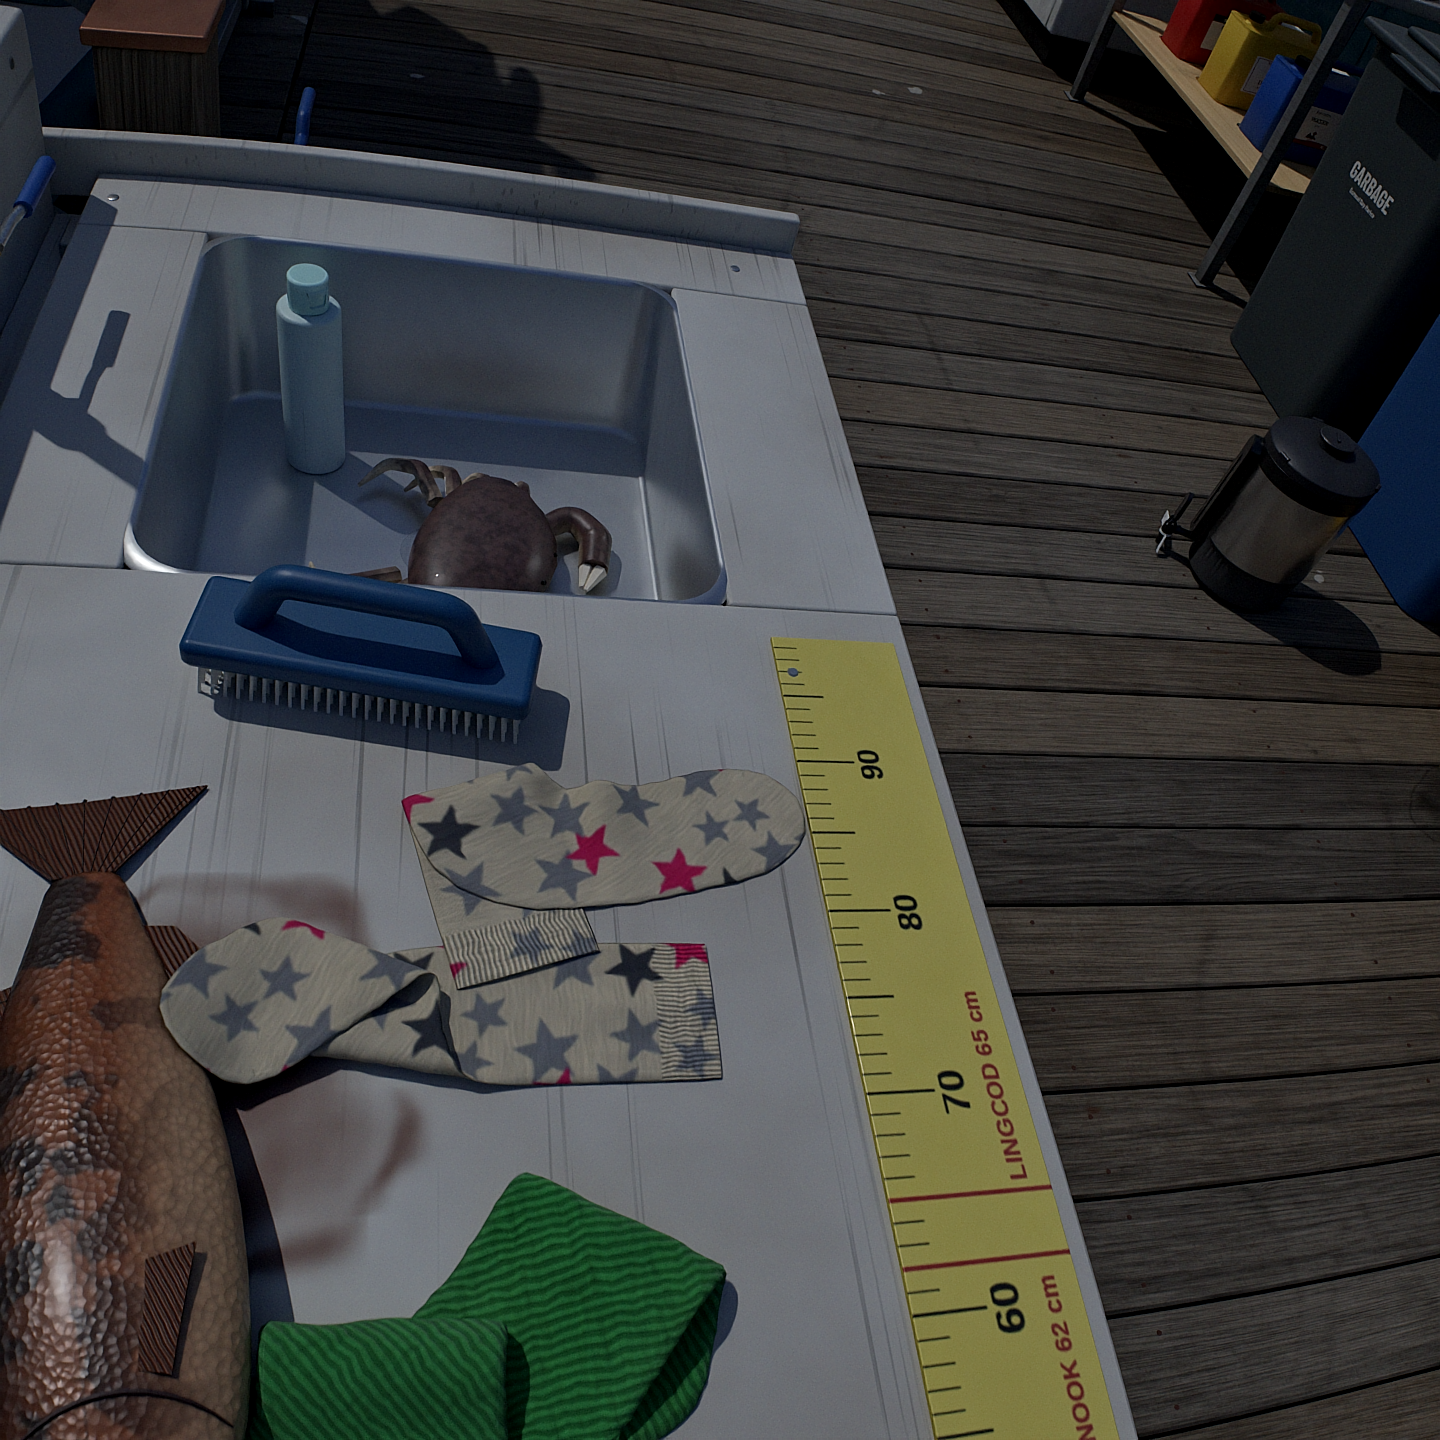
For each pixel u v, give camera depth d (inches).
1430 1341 59.33
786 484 33.52
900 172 127.59
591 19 134.48
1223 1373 56.14
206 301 34.10
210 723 24.27
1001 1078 23.38
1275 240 141.78
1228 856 77.23
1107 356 113.59
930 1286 20.57
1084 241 128.03
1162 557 95.75
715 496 32.47
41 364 29.50
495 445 40.39
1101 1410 19.87
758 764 27.01
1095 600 90.34
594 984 22.62
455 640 24.20
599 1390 18.04
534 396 40.81
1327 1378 56.99
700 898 24.45
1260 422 112.98
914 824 26.80
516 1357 18.19
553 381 40.43
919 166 129.68
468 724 25.71
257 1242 18.62
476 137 111.31
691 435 34.16
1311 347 109.46
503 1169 20.25
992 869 71.94
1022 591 88.97
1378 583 101.05
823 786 26.85
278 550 35.23
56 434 28.15
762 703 28.19
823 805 26.51
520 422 41.40
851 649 29.81
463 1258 19.04
